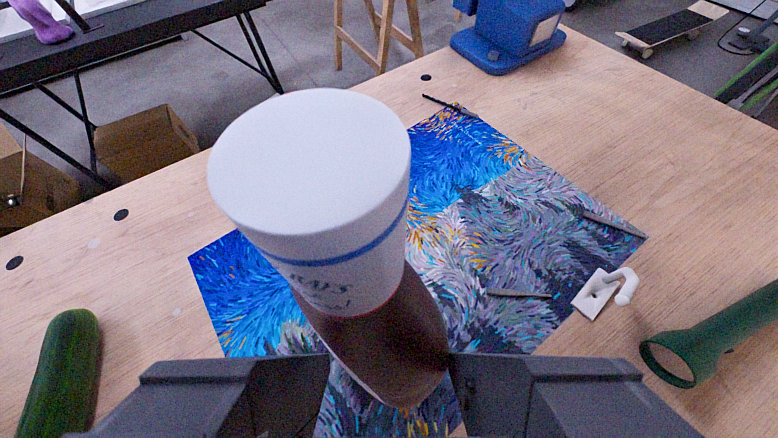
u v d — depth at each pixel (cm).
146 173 147.6
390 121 5.7
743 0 200.0
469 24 219.0
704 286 26.3
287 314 27.3
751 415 21.3
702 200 30.9
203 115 182.2
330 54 209.4
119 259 31.6
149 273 30.5
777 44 99.1
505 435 7.6
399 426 22.3
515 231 30.3
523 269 28.1
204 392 6.0
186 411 5.5
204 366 6.5
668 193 31.6
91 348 25.3
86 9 95.9
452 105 40.4
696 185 31.9
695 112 37.6
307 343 25.8
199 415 5.5
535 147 36.2
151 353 26.3
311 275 5.8
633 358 23.7
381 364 11.1
